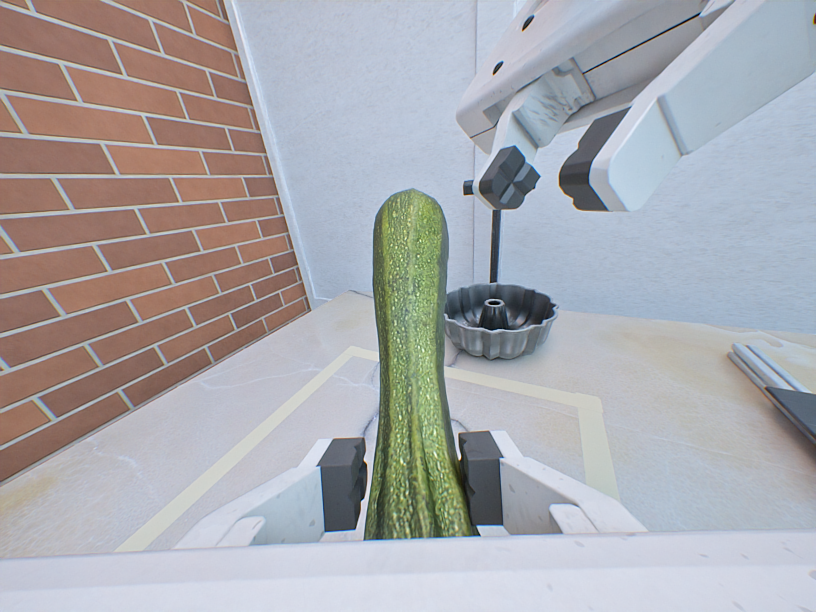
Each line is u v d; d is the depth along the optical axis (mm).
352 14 738
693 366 498
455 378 525
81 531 333
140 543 314
